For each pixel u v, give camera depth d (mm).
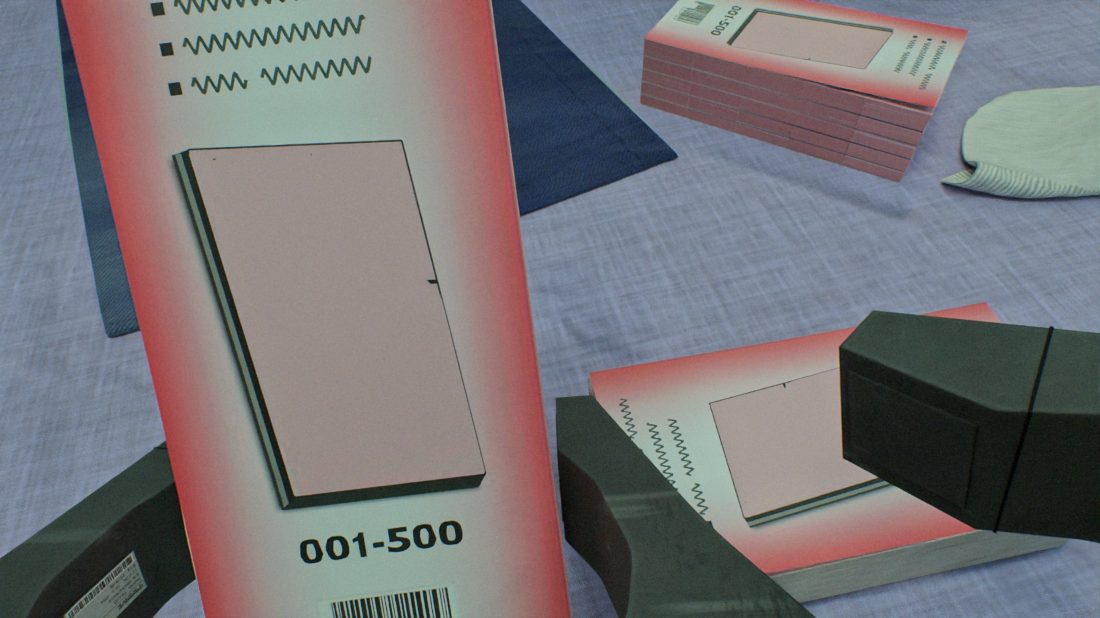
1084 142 345
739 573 111
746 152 380
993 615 226
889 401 93
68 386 308
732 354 245
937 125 384
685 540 118
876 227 338
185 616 242
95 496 142
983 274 316
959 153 369
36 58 490
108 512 137
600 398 234
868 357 92
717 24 385
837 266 324
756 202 354
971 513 94
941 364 88
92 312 335
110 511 137
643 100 410
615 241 343
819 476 215
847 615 229
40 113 446
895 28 368
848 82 341
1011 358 85
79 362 316
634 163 375
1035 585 231
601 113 405
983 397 83
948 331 91
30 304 340
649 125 397
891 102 332
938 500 98
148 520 141
